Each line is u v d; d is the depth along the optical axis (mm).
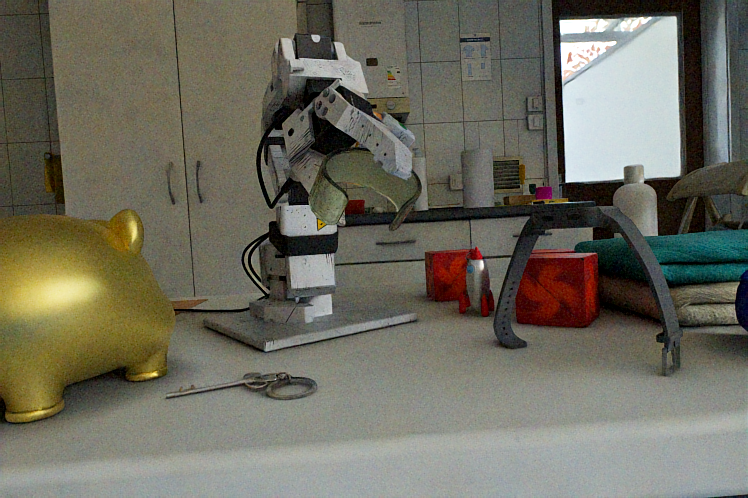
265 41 1775
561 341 365
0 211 2317
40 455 215
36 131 2309
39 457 213
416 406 249
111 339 280
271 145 491
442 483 210
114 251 291
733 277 396
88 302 264
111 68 1754
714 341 341
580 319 406
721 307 384
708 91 2579
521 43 2398
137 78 1760
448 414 236
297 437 219
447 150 2404
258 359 362
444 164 2406
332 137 343
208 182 1788
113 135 1765
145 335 300
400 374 305
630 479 214
